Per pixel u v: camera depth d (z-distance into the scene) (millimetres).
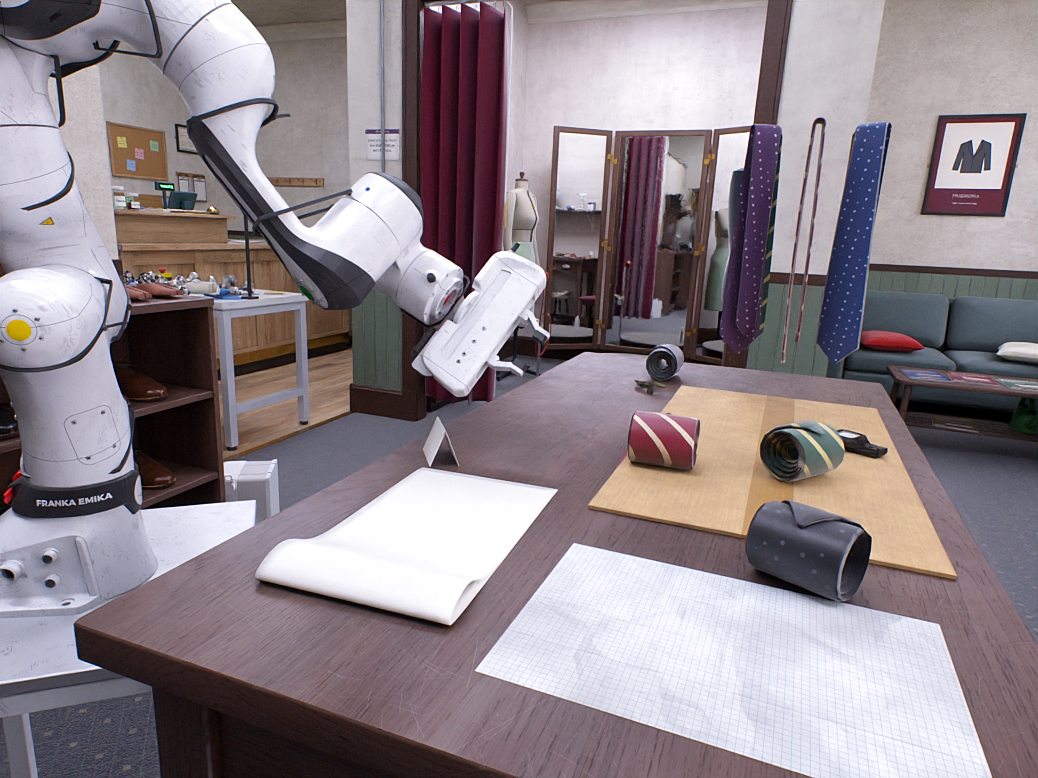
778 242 3086
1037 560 2564
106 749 1477
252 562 575
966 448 3948
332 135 6546
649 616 519
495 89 3507
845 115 2886
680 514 701
